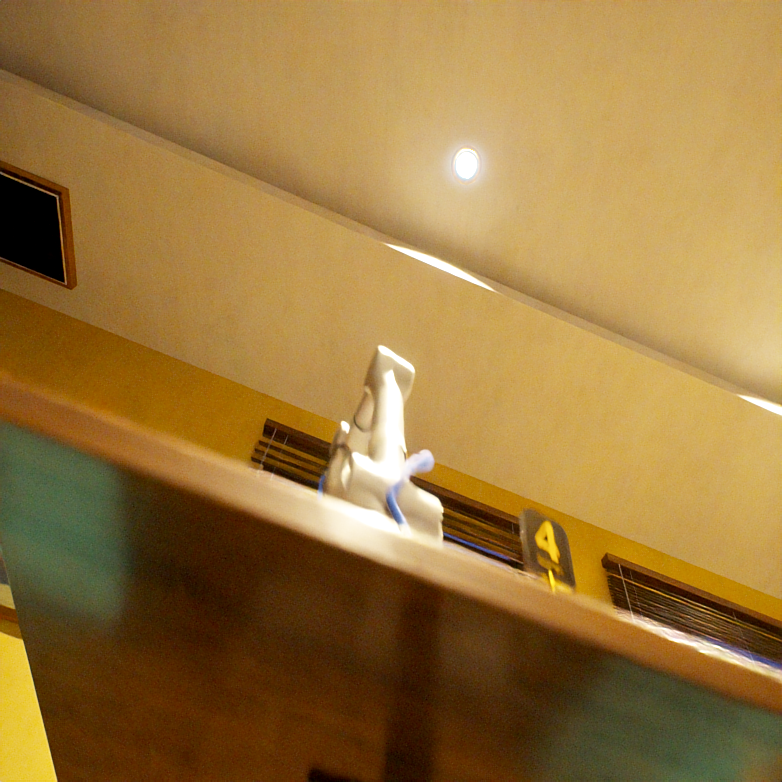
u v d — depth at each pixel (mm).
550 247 2203
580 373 2206
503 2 1803
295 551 344
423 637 372
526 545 553
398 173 2137
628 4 1759
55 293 2368
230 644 412
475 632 361
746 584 2685
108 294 2331
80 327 2391
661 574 2442
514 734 421
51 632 441
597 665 361
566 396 2272
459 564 358
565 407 2301
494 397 2325
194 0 1927
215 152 2196
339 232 2041
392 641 380
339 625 379
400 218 2229
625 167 2010
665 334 2327
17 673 1412
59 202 2090
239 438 2246
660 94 1875
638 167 2004
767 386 2385
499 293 2077
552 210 2127
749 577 2658
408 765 473
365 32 1904
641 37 1800
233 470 349
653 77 1853
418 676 398
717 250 2117
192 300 2287
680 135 1931
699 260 2146
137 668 452
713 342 2315
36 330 2290
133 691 474
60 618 427
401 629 371
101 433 335
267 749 495
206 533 347
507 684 387
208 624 402
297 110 2069
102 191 2091
